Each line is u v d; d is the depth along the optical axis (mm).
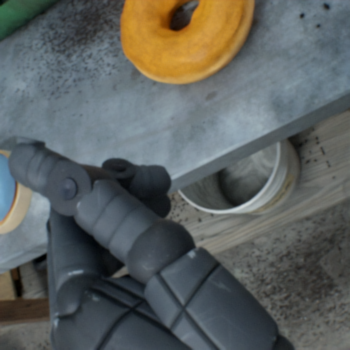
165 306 111
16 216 400
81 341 112
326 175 936
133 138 364
